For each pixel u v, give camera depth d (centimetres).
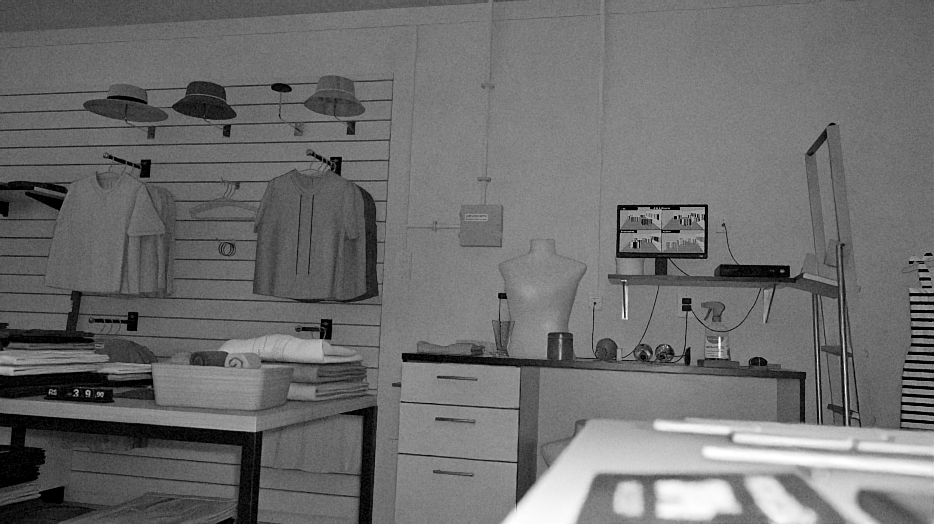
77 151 418.3
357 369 211.1
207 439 156.0
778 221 334.0
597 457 49.9
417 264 369.4
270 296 383.1
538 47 366.9
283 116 391.9
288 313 380.0
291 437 360.4
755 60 343.2
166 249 391.6
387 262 373.0
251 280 388.0
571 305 320.3
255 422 153.5
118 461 393.0
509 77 368.6
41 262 416.1
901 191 324.0
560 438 344.4
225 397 163.5
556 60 364.2
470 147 369.5
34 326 412.9
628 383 340.1
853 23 335.4
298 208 350.6
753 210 336.8
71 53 428.3
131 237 368.6
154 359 379.9
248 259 388.0
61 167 419.6
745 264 335.2
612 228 350.0
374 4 382.4
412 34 382.5
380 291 370.2
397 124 379.3
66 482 395.7
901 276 320.6
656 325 341.1
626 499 34.5
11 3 399.3
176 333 393.0
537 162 361.2
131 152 410.4
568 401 345.3
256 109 395.8
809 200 331.9
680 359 337.3
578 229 353.5
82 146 419.5
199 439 156.4
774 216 334.5
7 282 419.8
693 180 344.0
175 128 405.7
